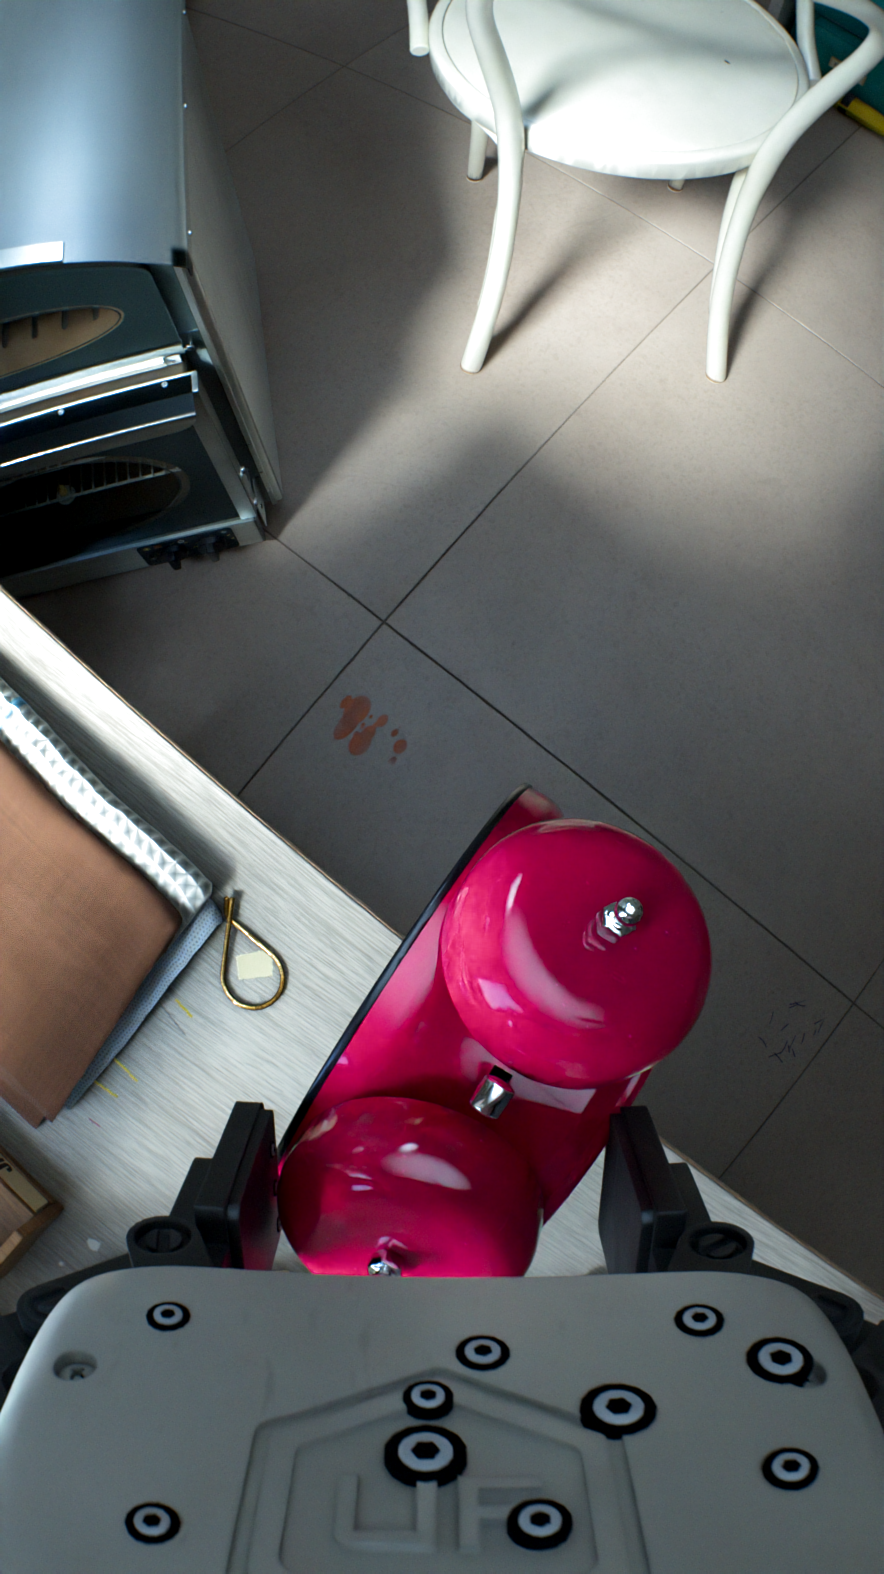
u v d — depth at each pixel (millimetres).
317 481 1281
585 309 1323
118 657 1247
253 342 1152
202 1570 62
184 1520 68
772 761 1238
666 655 1254
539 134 862
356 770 1230
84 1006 445
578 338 1316
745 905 1213
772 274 1340
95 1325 96
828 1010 1196
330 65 1398
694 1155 1171
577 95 870
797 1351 93
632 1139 166
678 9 892
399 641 1252
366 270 1329
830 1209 1161
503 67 733
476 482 1282
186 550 1200
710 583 1268
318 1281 108
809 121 775
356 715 1239
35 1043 443
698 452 1293
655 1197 147
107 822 455
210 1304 102
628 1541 68
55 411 851
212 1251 141
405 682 1246
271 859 477
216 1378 89
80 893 454
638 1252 145
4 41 671
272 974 470
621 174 889
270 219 1343
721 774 1235
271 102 1383
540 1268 452
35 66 671
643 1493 73
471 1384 91
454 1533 69
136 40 717
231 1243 144
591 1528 70
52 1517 66
